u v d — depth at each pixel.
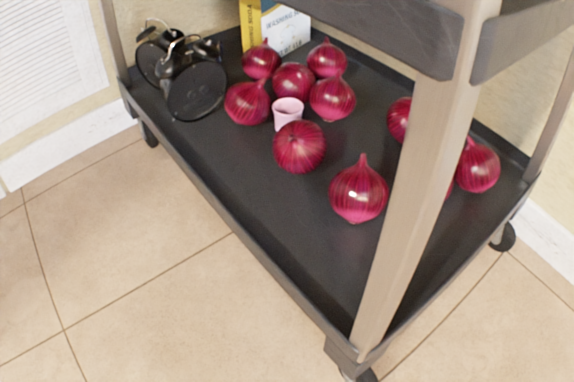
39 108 0.770
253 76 0.752
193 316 0.619
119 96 0.914
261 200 0.565
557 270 0.637
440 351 0.560
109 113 0.907
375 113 0.701
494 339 0.562
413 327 0.594
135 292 0.648
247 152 0.634
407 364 0.550
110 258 0.696
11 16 0.603
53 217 0.765
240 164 0.616
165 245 0.719
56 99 0.790
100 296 0.639
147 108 0.731
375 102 0.725
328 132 0.665
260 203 0.561
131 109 0.795
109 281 0.662
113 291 0.647
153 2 0.822
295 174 0.599
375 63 0.786
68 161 0.889
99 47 0.801
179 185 0.824
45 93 0.765
